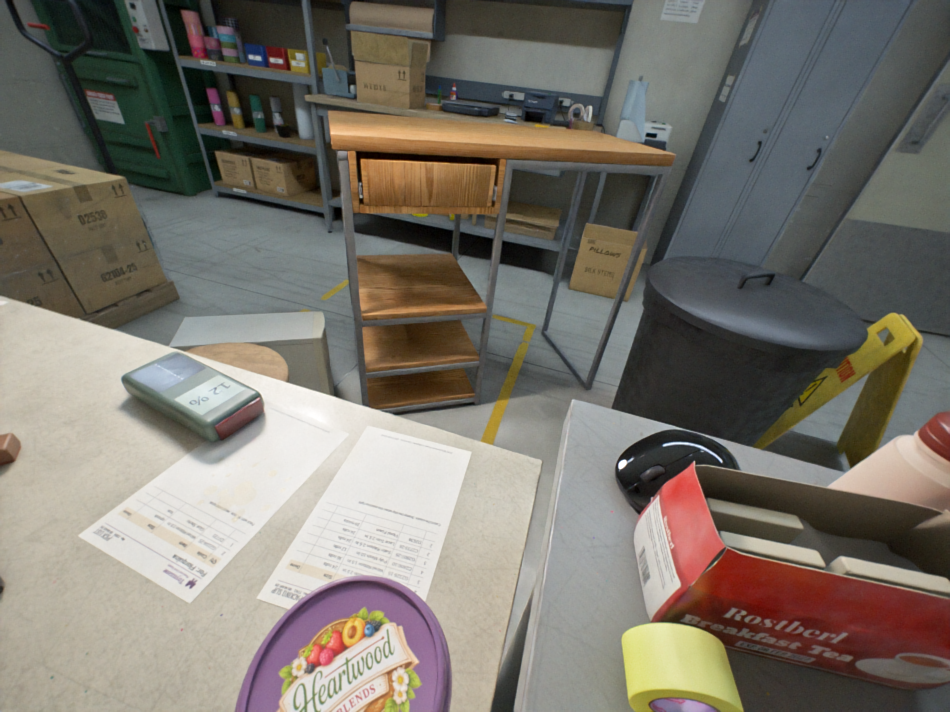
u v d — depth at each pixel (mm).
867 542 238
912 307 2592
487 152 1089
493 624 342
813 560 194
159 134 3216
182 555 364
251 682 208
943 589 189
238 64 2870
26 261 1532
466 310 1379
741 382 1060
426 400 1590
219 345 1036
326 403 538
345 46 3056
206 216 3162
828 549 230
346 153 995
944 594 189
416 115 2448
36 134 3250
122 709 280
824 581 175
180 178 3428
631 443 336
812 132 2193
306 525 397
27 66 3112
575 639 215
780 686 207
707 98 2585
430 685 216
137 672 296
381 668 220
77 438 456
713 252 2657
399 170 1050
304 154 3639
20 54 3063
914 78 2280
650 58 2563
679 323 1084
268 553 372
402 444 492
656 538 230
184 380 499
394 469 461
